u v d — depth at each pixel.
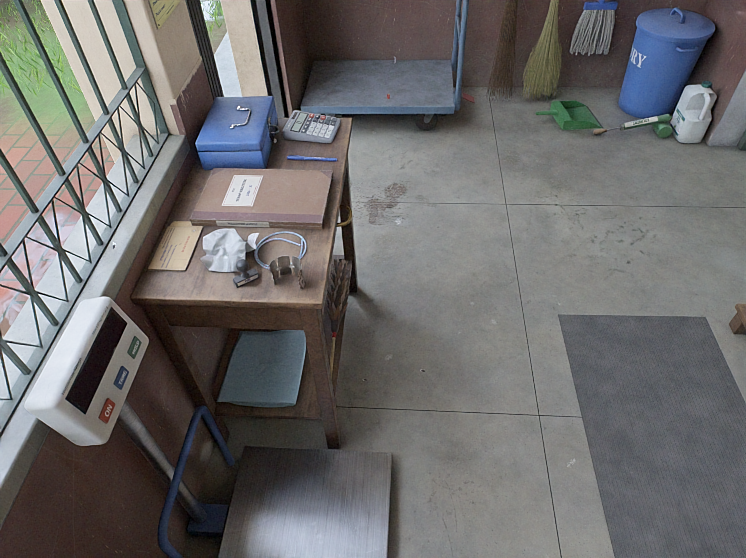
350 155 2.881
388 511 1.575
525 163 2.776
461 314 2.133
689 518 1.589
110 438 1.170
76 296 1.117
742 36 2.547
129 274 1.231
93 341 0.981
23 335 1.060
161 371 1.405
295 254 1.305
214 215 1.379
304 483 1.639
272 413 1.663
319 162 1.553
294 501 1.604
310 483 1.639
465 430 1.804
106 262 1.188
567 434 1.781
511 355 1.996
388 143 2.943
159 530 1.217
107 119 1.215
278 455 1.702
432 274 2.283
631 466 1.699
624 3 2.905
